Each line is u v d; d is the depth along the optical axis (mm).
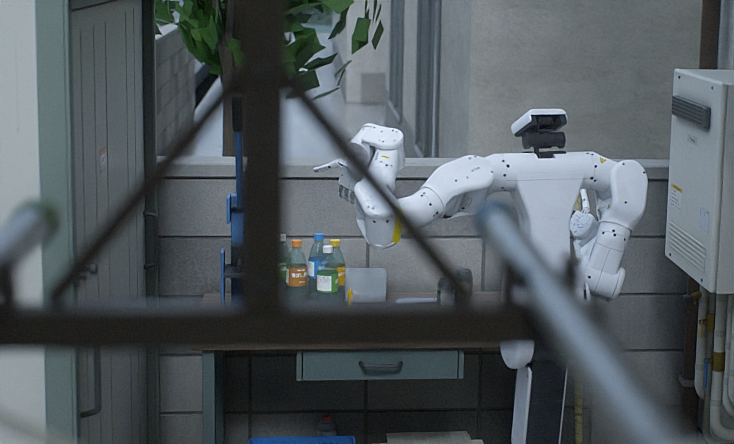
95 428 3072
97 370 2845
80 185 2844
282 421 4431
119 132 3623
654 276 4497
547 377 3545
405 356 3895
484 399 4499
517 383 3624
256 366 4392
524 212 3511
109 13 3257
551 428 3599
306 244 4346
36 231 1011
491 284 4438
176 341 879
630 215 3525
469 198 3419
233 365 4383
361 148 3549
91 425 3013
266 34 852
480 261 4420
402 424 4480
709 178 3717
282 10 851
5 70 2618
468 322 900
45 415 2737
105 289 3215
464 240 4402
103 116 3167
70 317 869
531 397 3551
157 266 4260
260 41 852
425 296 4332
